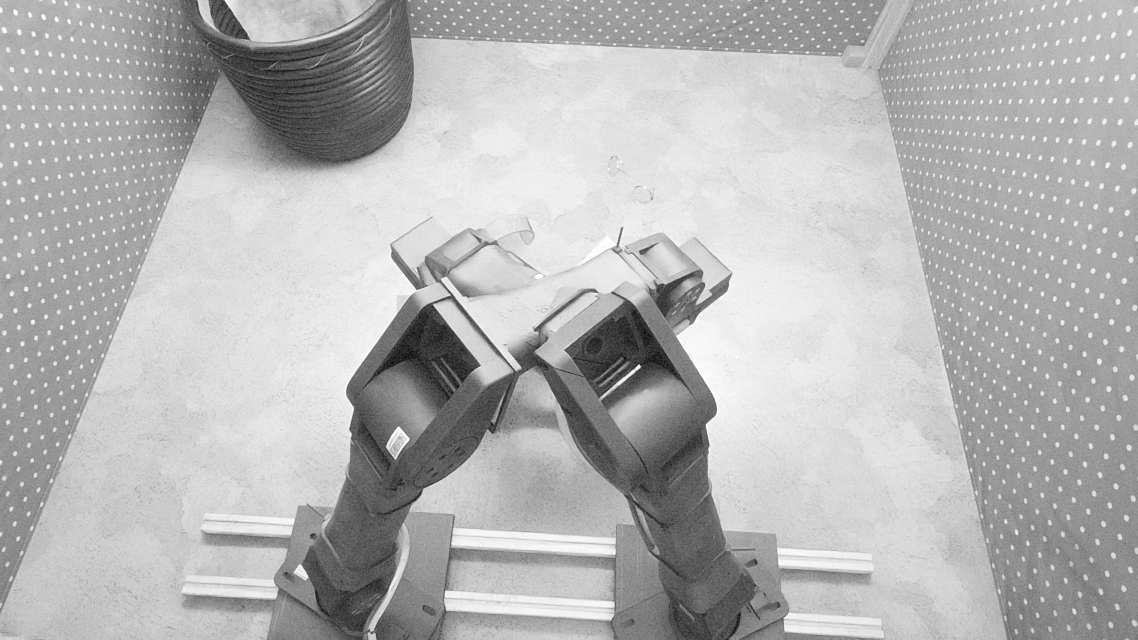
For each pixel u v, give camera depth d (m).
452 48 1.192
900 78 1.085
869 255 0.993
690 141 1.094
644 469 0.454
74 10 0.826
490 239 0.604
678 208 1.032
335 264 0.982
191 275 0.972
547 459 0.849
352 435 0.499
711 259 0.669
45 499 0.821
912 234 1.011
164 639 0.753
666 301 0.575
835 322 0.941
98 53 0.870
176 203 1.032
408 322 0.448
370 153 1.079
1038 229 0.741
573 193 1.044
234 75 0.904
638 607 0.736
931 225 0.965
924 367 0.910
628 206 1.033
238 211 1.025
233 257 0.987
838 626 0.746
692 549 0.546
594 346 0.485
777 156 1.080
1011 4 0.810
